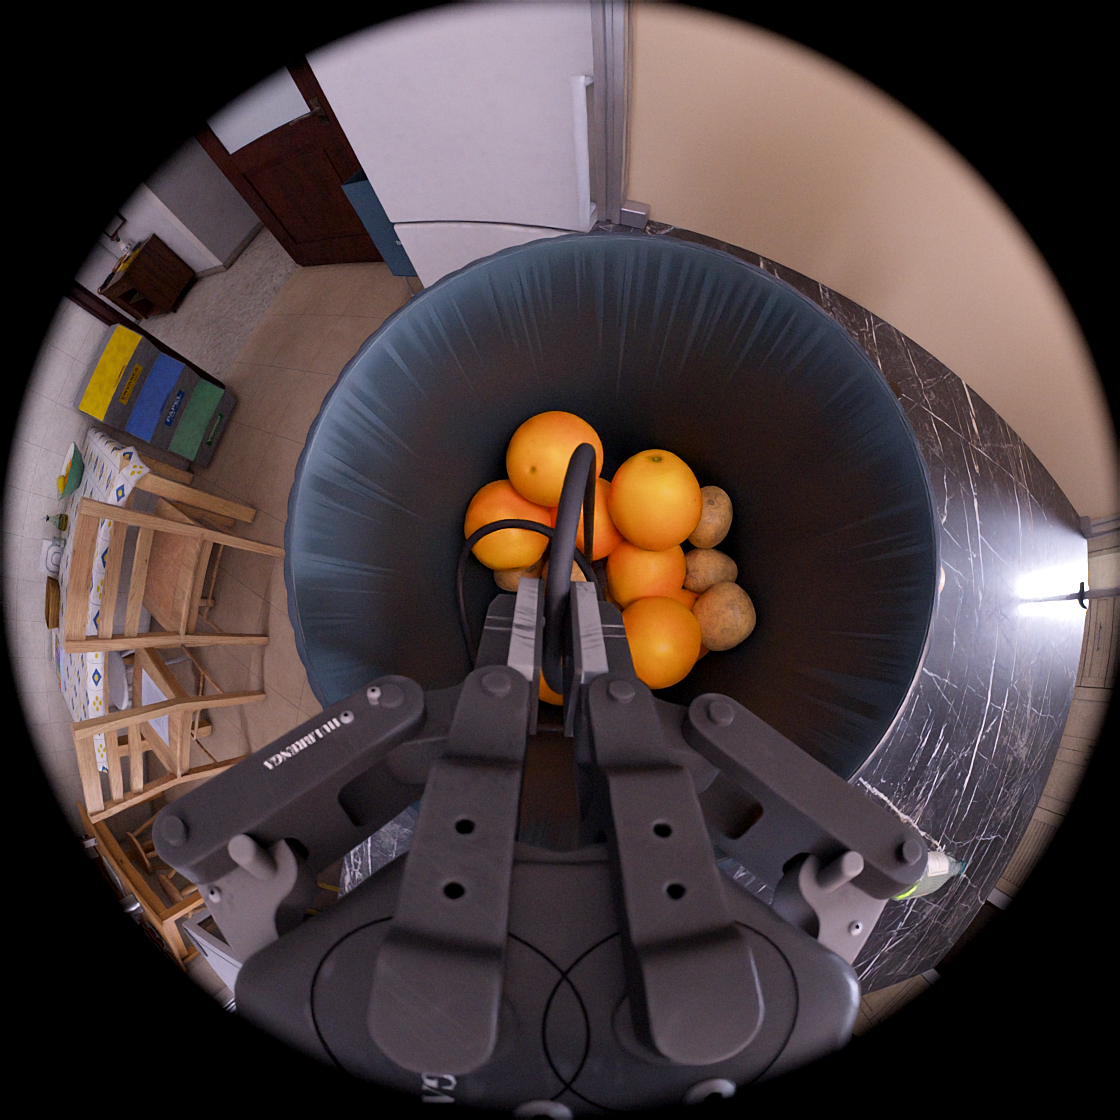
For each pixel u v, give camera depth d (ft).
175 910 1.891
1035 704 1.082
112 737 1.599
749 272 0.421
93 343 1.825
